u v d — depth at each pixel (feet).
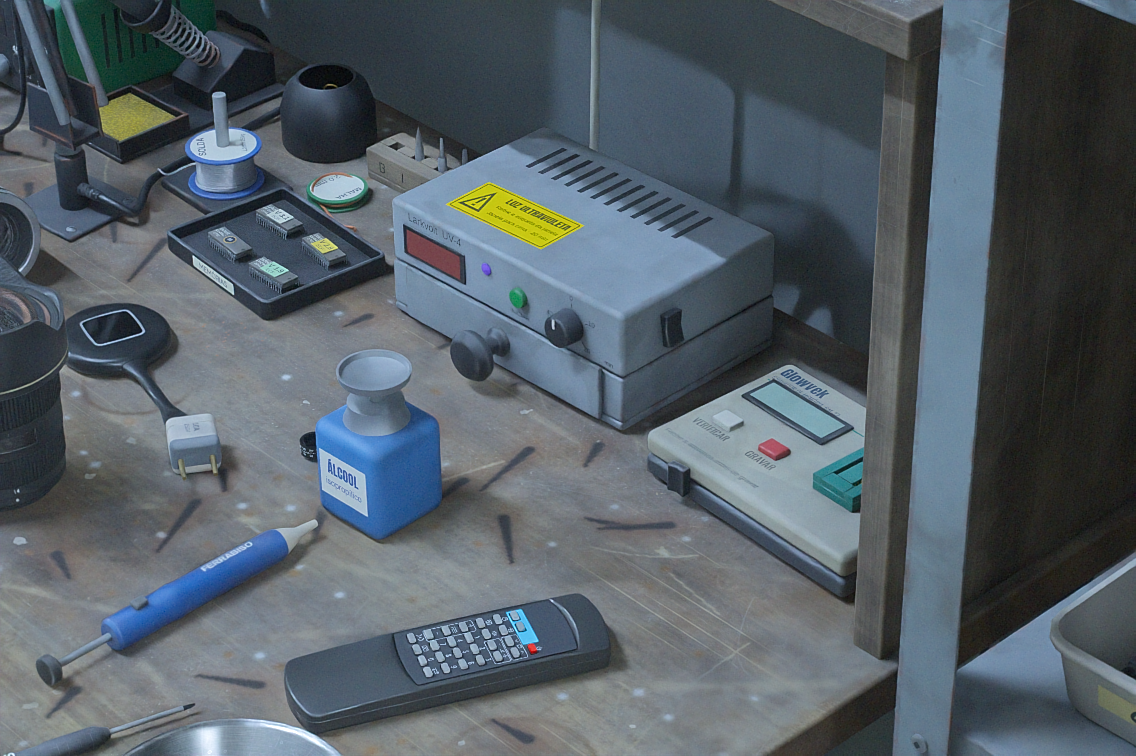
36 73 6.341
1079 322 5.072
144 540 5.405
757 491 5.328
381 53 7.204
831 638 5.129
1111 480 5.393
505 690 5.000
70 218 6.432
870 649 5.077
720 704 4.975
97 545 5.393
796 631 5.147
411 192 5.954
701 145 6.388
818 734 4.955
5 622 5.195
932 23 4.337
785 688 5.010
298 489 5.543
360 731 4.924
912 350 4.728
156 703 4.994
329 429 5.345
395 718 4.952
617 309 5.548
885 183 4.575
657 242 5.766
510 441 5.676
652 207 5.887
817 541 5.199
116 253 6.323
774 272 6.368
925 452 4.149
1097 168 4.903
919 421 4.132
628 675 5.046
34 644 5.139
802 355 5.934
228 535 5.416
